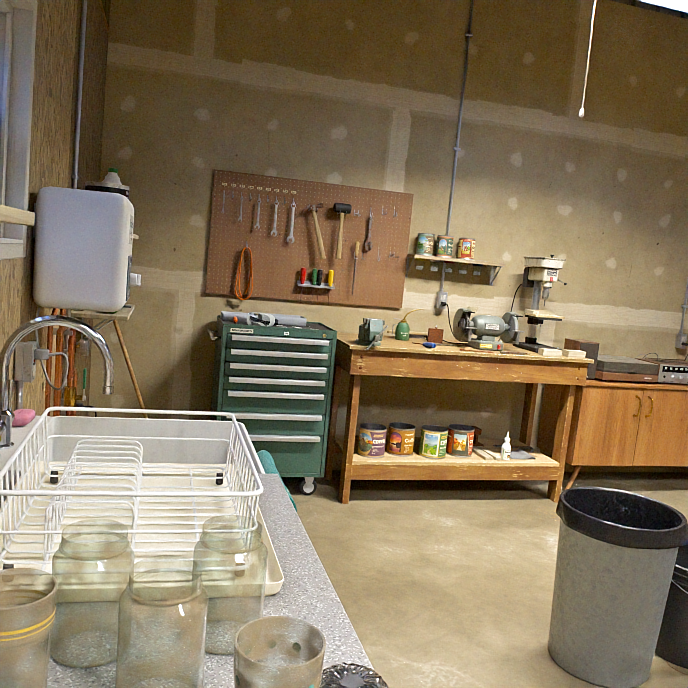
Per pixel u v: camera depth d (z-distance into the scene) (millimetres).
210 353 3990
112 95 3658
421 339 4179
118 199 1928
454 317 4004
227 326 3521
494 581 2942
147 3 3636
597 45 4345
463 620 2583
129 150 3720
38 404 2218
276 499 1168
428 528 3485
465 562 3111
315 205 3938
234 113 3834
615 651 2194
